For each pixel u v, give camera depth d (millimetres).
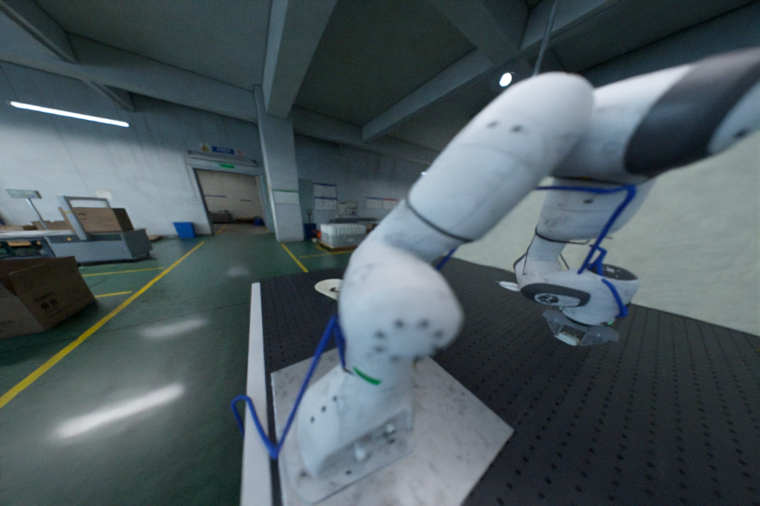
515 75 2552
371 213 8852
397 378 244
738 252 584
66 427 791
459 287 870
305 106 4517
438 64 3100
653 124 146
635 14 2242
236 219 9447
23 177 3826
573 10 1960
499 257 1188
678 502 229
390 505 215
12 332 1283
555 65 2934
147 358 1156
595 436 295
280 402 324
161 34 2720
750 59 119
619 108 160
